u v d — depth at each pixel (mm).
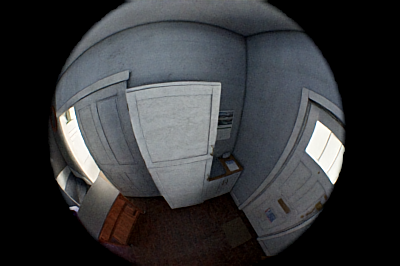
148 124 589
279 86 607
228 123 1256
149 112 555
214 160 1469
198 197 1308
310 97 307
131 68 645
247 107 1128
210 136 766
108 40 325
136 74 695
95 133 724
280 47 379
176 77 834
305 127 433
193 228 1050
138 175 1199
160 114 583
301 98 402
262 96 854
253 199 1057
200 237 880
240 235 801
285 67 455
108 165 962
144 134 611
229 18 390
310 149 382
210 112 675
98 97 584
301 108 425
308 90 307
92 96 540
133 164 1081
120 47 465
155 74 760
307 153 405
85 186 865
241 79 1011
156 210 1302
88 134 680
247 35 647
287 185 576
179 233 938
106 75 559
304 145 446
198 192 1207
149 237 736
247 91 1062
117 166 1018
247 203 1126
